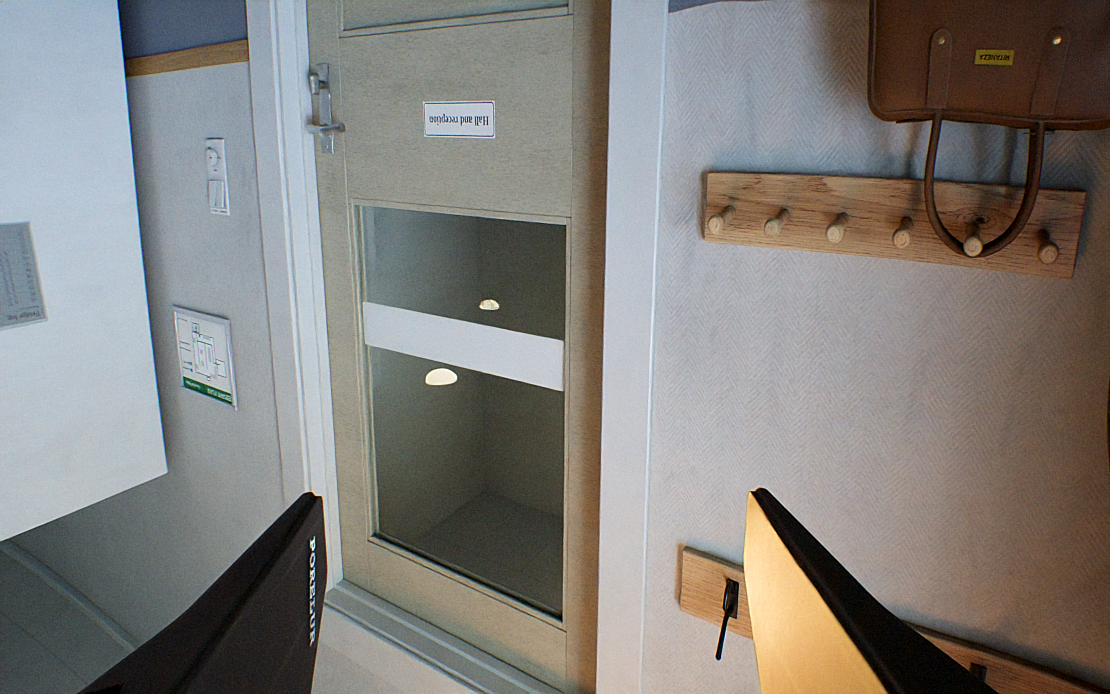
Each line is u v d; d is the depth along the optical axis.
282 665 0.083
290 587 0.086
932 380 0.910
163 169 1.871
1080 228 0.775
